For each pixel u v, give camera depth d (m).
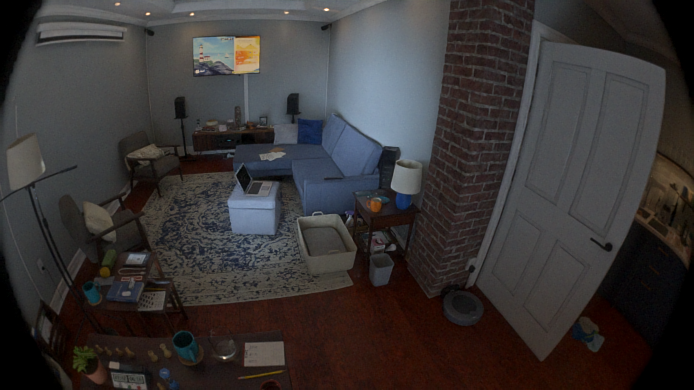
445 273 2.016
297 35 4.452
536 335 1.521
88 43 1.901
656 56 1.362
